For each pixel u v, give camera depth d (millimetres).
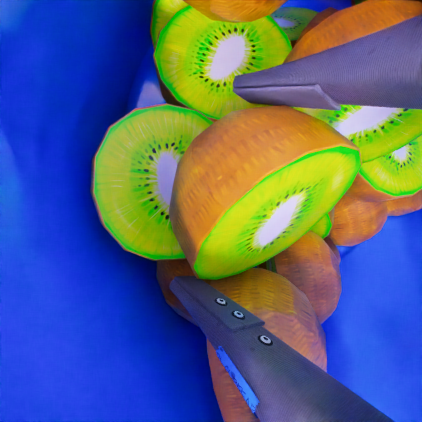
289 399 55
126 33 142
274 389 57
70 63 98
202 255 74
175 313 146
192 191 70
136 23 147
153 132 100
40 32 77
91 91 123
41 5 74
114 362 88
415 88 50
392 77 51
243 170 62
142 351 104
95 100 130
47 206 84
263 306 92
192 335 141
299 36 146
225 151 66
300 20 170
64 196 97
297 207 83
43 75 82
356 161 79
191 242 72
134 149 98
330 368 153
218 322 72
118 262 127
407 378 142
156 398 94
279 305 94
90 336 84
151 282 149
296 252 136
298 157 61
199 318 76
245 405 85
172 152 104
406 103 57
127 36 145
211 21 119
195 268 78
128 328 106
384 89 54
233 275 108
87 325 85
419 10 76
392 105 60
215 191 65
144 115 98
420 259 194
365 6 81
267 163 61
